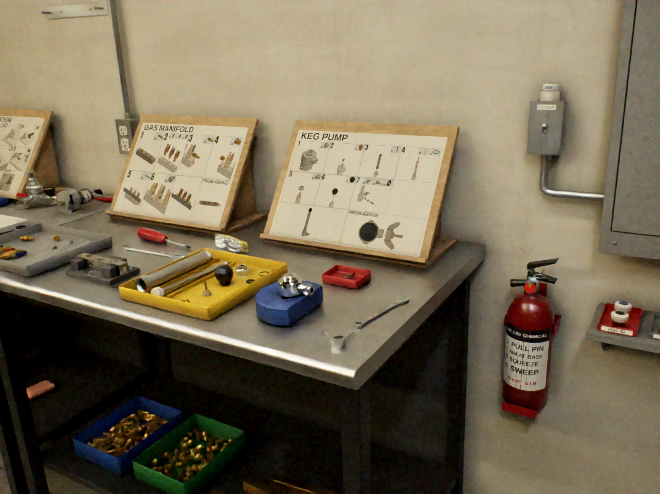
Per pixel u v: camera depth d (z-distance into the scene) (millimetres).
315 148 1623
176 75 1900
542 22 1331
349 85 1610
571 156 1381
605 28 1274
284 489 1662
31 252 1611
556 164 1403
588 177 1376
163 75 1927
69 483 2100
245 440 1835
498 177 1480
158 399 2116
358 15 1541
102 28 2002
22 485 1902
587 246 1421
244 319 1183
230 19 1739
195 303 1257
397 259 1417
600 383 1500
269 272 1381
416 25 1473
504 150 1454
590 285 1444
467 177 1519
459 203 1550
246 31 1723
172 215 1783
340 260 1472
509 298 1556
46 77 2213
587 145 1357
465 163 1512
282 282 1174
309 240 1548
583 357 1503
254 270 1423
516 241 1504
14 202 2154
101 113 2122
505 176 1471
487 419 1693
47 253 1598
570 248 1442
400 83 1537
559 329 1513
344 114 1642
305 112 1702
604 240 1299
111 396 2165
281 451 1825
